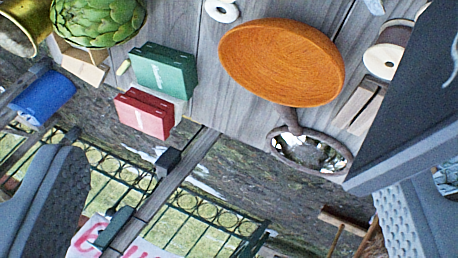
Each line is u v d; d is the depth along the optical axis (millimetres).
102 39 419
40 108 2556
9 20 500
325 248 3397
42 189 106
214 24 456
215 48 494
